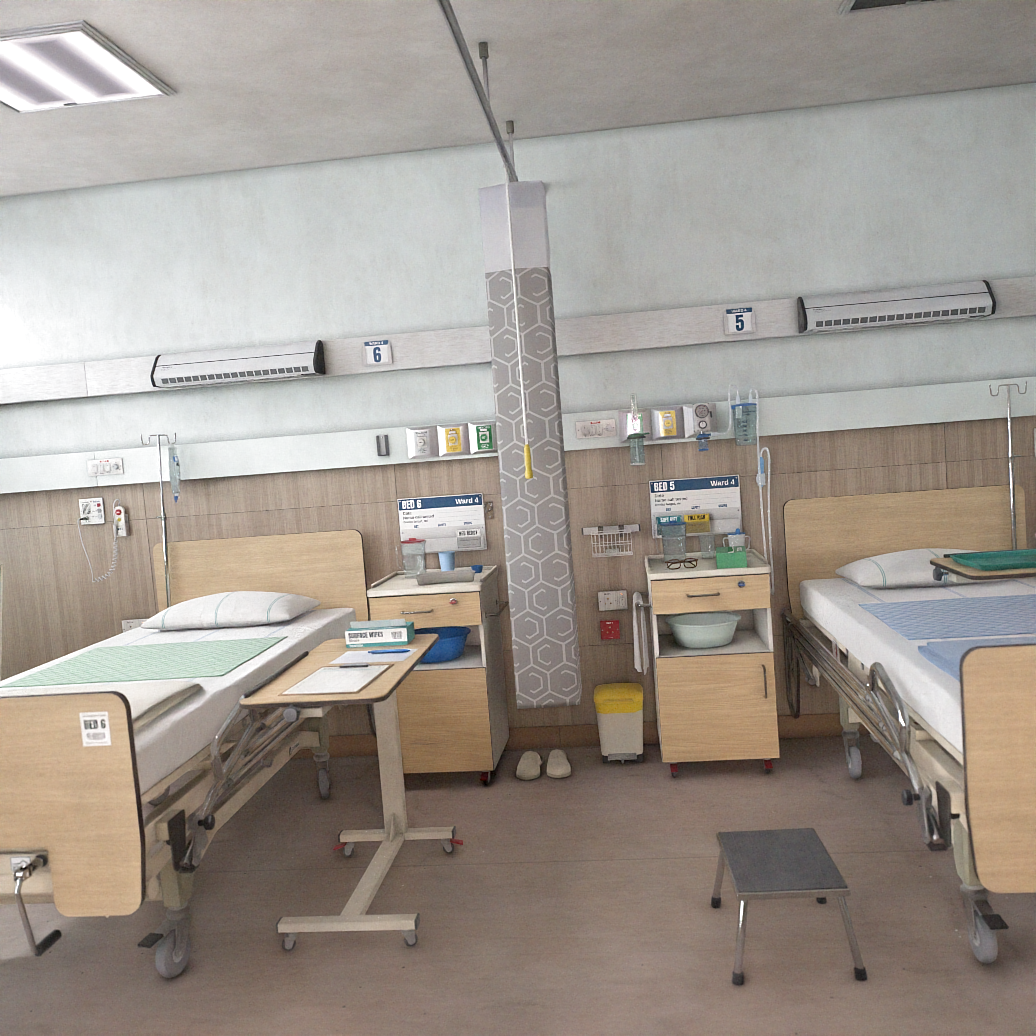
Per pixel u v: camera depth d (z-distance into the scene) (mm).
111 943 2892
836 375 4175
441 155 4267
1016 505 4037
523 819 3603
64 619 4613
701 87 3754
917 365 4138
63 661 3478
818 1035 2203
